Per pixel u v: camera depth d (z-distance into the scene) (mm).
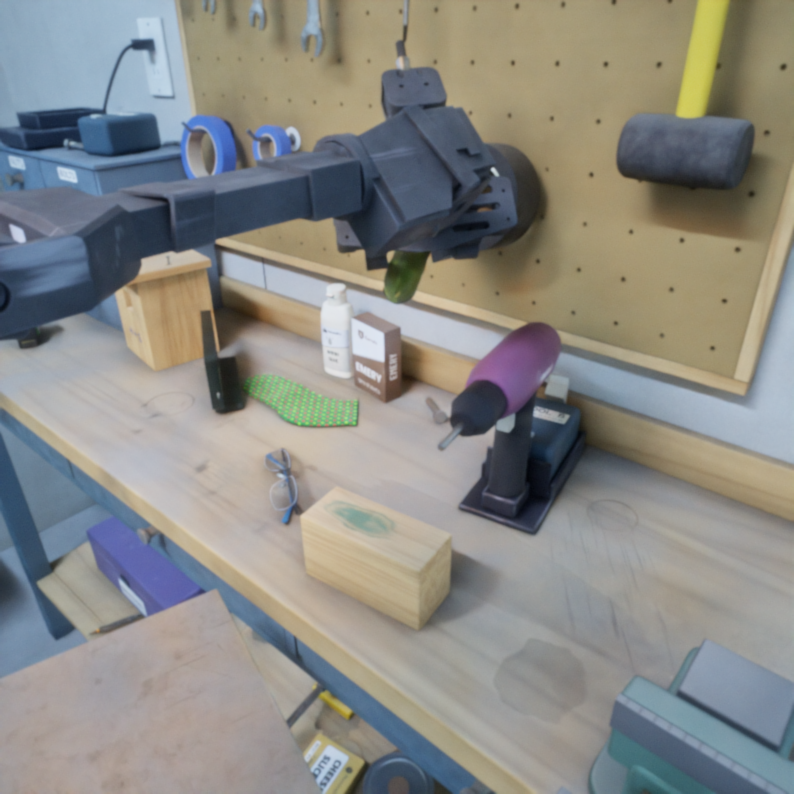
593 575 621
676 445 739
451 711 498
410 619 563
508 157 674
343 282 1030
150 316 975
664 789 371
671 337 688
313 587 612
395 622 574
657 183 638
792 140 553
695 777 346
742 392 659
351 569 582
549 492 707
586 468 774
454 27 716
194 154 1048
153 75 1137
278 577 624
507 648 548
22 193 270
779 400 664
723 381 668
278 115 949
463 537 670
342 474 770
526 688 515
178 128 1162
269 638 720
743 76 559
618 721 368
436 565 557
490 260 802
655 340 701
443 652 546
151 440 840
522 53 677
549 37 653
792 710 399
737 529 676
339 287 933
